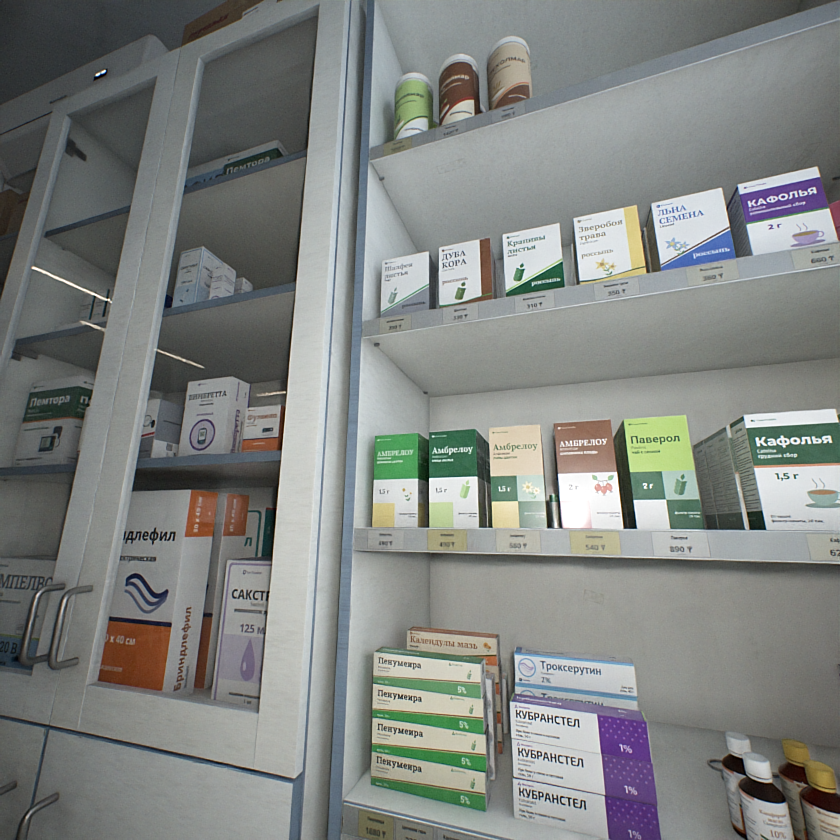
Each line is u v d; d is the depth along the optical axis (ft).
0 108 5.251
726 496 1.761
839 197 2.438
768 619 2.172
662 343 2.161
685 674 2.227
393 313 2.140
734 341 2.136
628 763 1.410
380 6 2.678
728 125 2.121
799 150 2.262
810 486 1.423
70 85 4.801
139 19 4.911
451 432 1.869
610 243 1.848
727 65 1.849
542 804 1.455
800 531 1.311
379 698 1.713
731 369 2.499
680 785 1.670
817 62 1.841
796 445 1.463
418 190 2.527
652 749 1.936
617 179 2.444
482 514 1.836
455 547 1.638
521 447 1.757
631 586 2.399
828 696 2.035
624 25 2.776
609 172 2.397
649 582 2.375
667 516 1.538
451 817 1.474
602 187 2.501
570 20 2.748
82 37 5.099
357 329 2.048
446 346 2.207
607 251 1.843
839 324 1.957
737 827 1.407
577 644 2.416
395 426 2.378
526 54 2.342
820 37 1.749
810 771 1.295
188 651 2.213
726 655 2.192
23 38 5.121
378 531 1.756
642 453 1.615
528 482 1.714
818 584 2.142
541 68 3.030
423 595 2.617
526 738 1.523
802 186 1.660
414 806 1.530
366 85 2.440
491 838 1.380
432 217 2.746
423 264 2.156
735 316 1.885
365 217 2.203
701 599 2.281
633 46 2.895
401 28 2.793
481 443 1.954
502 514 1.716
